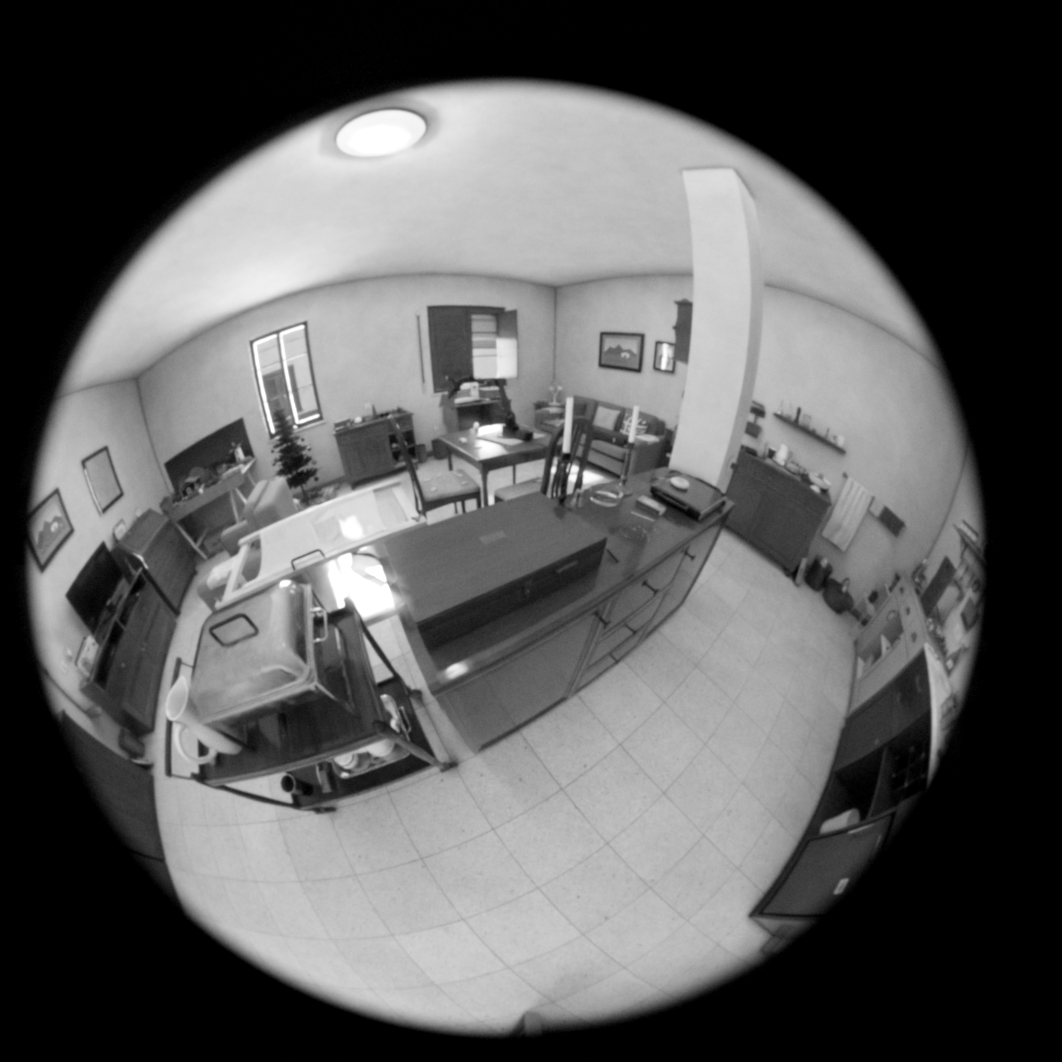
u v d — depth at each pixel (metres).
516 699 0.770
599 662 1.012
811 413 1.209
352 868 0.500
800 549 1.519
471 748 0.850
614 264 1.742
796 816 0.378
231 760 0.325
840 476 1.149
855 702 0.589
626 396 3.099
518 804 0.820
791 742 0.725
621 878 0.498
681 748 0.919
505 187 0.603
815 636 1.191
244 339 1.478
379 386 2.863
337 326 2.094
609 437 2.841
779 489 1.575
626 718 1.087
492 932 0.336
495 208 0.868
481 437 1.901
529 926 0.360
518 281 2.714
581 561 0.636
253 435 2.235
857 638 0.963
